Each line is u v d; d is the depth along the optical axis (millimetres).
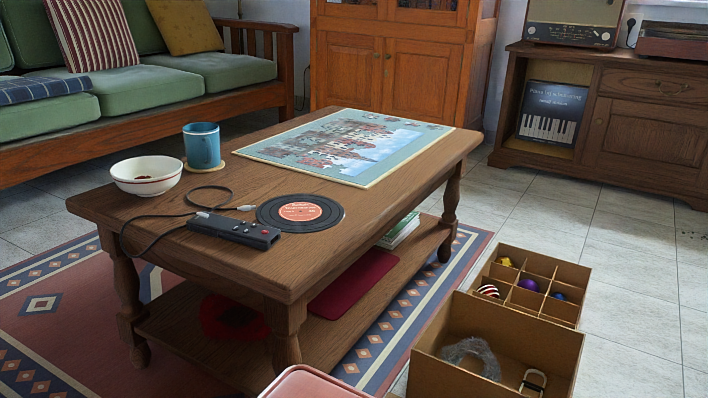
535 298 1412
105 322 1321
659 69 2060
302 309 834
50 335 1267
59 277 1503
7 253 1631
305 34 3385
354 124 1504
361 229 901
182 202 974
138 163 1041
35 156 1752
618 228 1969
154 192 962
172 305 1171
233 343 1059
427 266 1640
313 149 1274
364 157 1233
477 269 1649
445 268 1633
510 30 2699
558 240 1857
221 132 2939
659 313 1464
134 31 2624
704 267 1716
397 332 1329
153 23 2715
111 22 2324
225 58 2734
